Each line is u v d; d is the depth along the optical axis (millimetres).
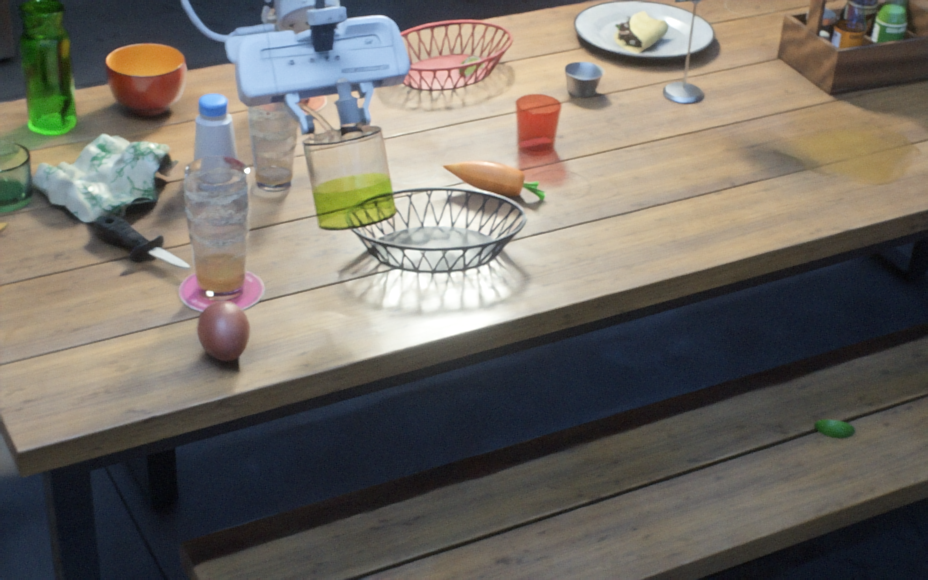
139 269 1921
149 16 4419
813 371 2333
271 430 2877
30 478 2731
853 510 2087
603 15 2625
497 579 1927
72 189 2011
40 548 2585
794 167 2229
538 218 2073
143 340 1795
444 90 2384
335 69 1802
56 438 1639
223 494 2721
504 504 2046
